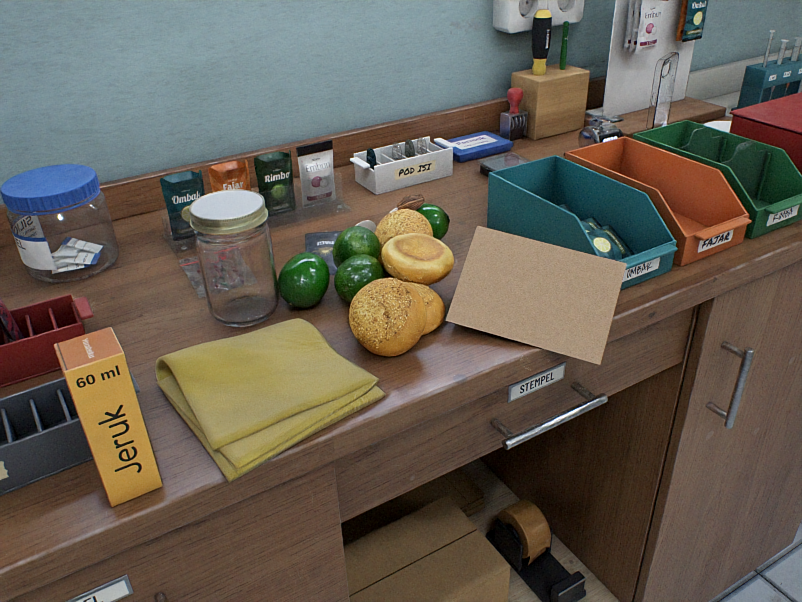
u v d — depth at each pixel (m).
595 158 0.925
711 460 1.000
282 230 0.899
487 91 1.181
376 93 1.076
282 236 0.885
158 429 0.584
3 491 0.527
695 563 1.144
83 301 0.685
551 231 0.774
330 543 0.650
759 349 0.924
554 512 1.246
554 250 0.693
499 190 0.836
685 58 1.226
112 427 0.484
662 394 0.924
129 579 0.545
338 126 1.067
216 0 0.900
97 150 0.906
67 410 0.556
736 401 0.870
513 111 1.132
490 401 0.712
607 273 0.679
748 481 1.106
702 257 0.800
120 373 0.469
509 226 0.840
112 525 0.501
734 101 1.437
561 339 0.663
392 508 1.280
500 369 0.646
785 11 1.486
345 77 1.038
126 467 0.504
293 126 1.030
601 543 1.148
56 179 0.784
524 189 0.797
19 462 0.523
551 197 0.915
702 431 0.944
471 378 0.631
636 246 0.811
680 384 0.894
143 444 0.504
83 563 0.501
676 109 1.222
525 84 1.135
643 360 0.827
